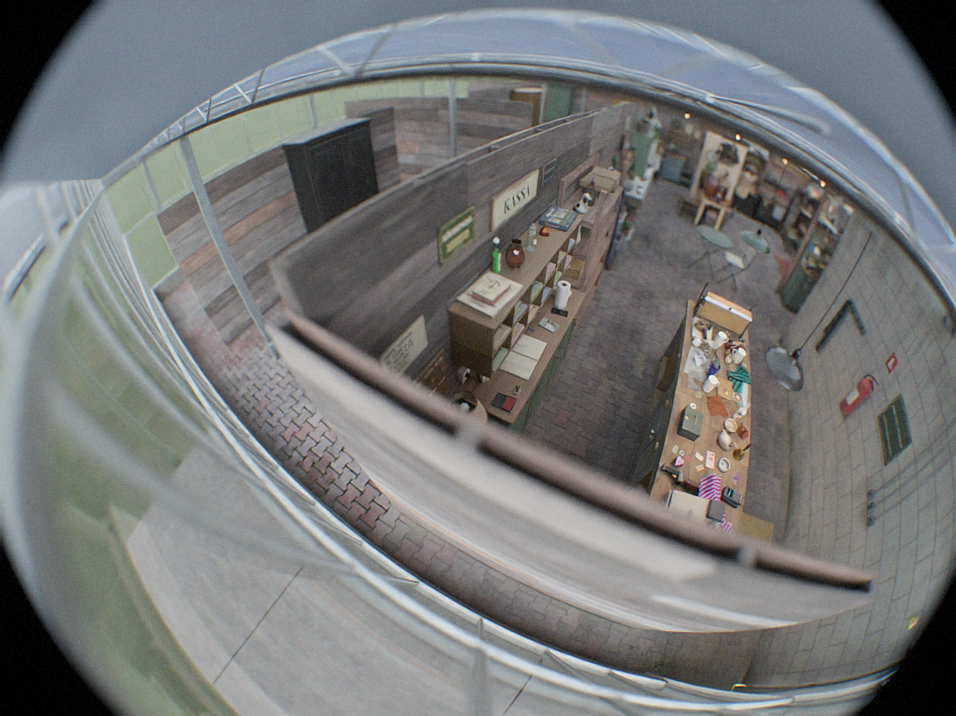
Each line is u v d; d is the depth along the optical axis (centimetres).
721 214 566.0
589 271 331.1
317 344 92.2
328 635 173.4
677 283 469.9
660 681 123.1
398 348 144.0
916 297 95.2
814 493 192.1
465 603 201.5
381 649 172.2
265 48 41.2
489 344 174.3
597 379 346.1
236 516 228.8
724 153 521.8
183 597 156.3
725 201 615.1
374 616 190.6
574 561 84.1
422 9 40.2
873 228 58.8
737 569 43.7
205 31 14.6
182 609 146.7
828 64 10.0
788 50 14.5
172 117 93.2
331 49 84.4
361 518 245.2
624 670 140.3
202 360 351.0
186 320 404.5
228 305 350.9
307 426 300.6
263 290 395.9
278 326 88.8
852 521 119.0
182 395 101.2
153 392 55.3
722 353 250.6
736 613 61.5
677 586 61.6
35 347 7.0
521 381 233.7
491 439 70.1
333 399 93.3
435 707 140.7
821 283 290.4
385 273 117.6
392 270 120.4
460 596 207.0
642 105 547.3
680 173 808.2
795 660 78.7
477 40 120.7
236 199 302.3
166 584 157.4
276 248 389.1
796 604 40.3
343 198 396.0
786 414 304.8
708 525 52.0
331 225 94.7
